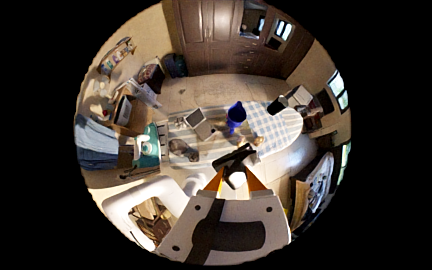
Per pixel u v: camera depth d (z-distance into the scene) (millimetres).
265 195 63
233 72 1797
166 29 727
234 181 124
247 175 112
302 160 1191
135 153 269
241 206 55
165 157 423
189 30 680
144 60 1251
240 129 464
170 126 466
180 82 1732
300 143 1313
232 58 1347
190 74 1642
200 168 439
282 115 500
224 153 425
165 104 1547
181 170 432
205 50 1124
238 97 1602
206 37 862
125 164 822
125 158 858
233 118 479
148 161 311
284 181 1092
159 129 472
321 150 1123
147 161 304
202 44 991
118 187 209
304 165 1148
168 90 1663
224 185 410
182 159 412
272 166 1202
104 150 359
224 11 361
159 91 1554
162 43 1037
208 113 491
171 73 1569
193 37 826
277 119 487
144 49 963
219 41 960
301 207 484
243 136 423
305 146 1286
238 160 142
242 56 1291
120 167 699
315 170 731
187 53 1123
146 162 297
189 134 453
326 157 711
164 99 1586
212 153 425
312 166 911
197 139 445
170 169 431
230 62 1450
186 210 56
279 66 1443
